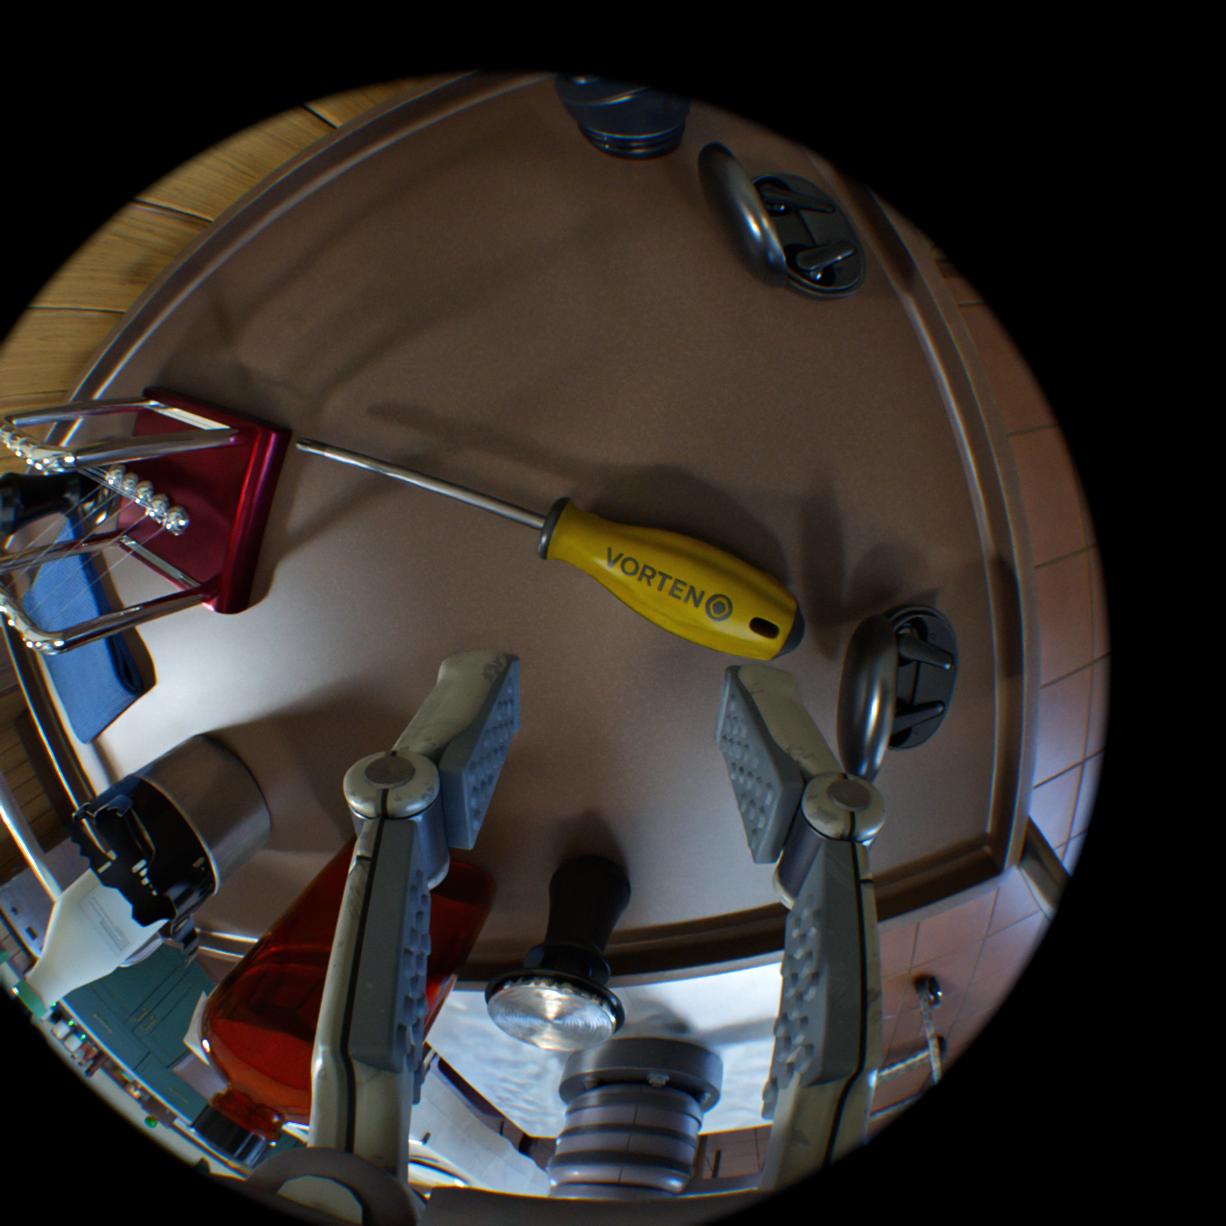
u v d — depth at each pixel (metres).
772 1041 0.443
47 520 0.327
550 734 0.249
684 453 0.192
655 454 0.196
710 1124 0.542
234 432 0.214
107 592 0.320
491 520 0.224
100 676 0.330
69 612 0.332
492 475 0.217
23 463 0.346
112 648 0.323
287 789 0.316
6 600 0.162
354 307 0.206
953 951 1.052
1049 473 0.633
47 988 0.250
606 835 0.259
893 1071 0.927
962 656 0.178
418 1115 0.776
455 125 0.155
